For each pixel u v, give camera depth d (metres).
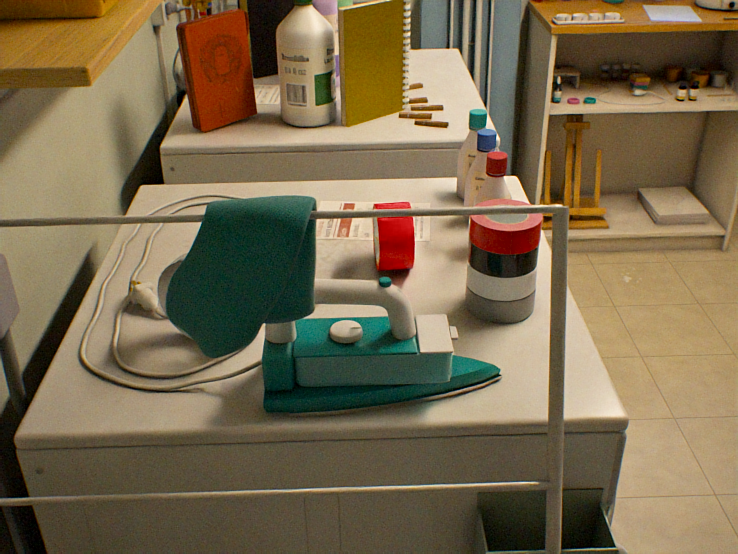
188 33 1.604
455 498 0.977
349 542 1.010
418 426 0.923
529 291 1.083
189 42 1.613
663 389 2.523
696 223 3.270
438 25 3.082
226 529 0.992
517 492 0.973
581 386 0.975
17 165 1.198
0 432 1.116
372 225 1.343
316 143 1.668
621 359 2.658
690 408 2.444
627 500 2.132
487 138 1.271
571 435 0.935
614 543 0.930
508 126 3.246
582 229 3.249
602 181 3.505
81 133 1.489
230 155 1.673
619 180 3.505
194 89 1.663
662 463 2.247
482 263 1.060
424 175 1.708
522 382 0.983
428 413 0.937
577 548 1.025
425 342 0.933
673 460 2.256
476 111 1.363
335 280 0.913
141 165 1.914
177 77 2.348
